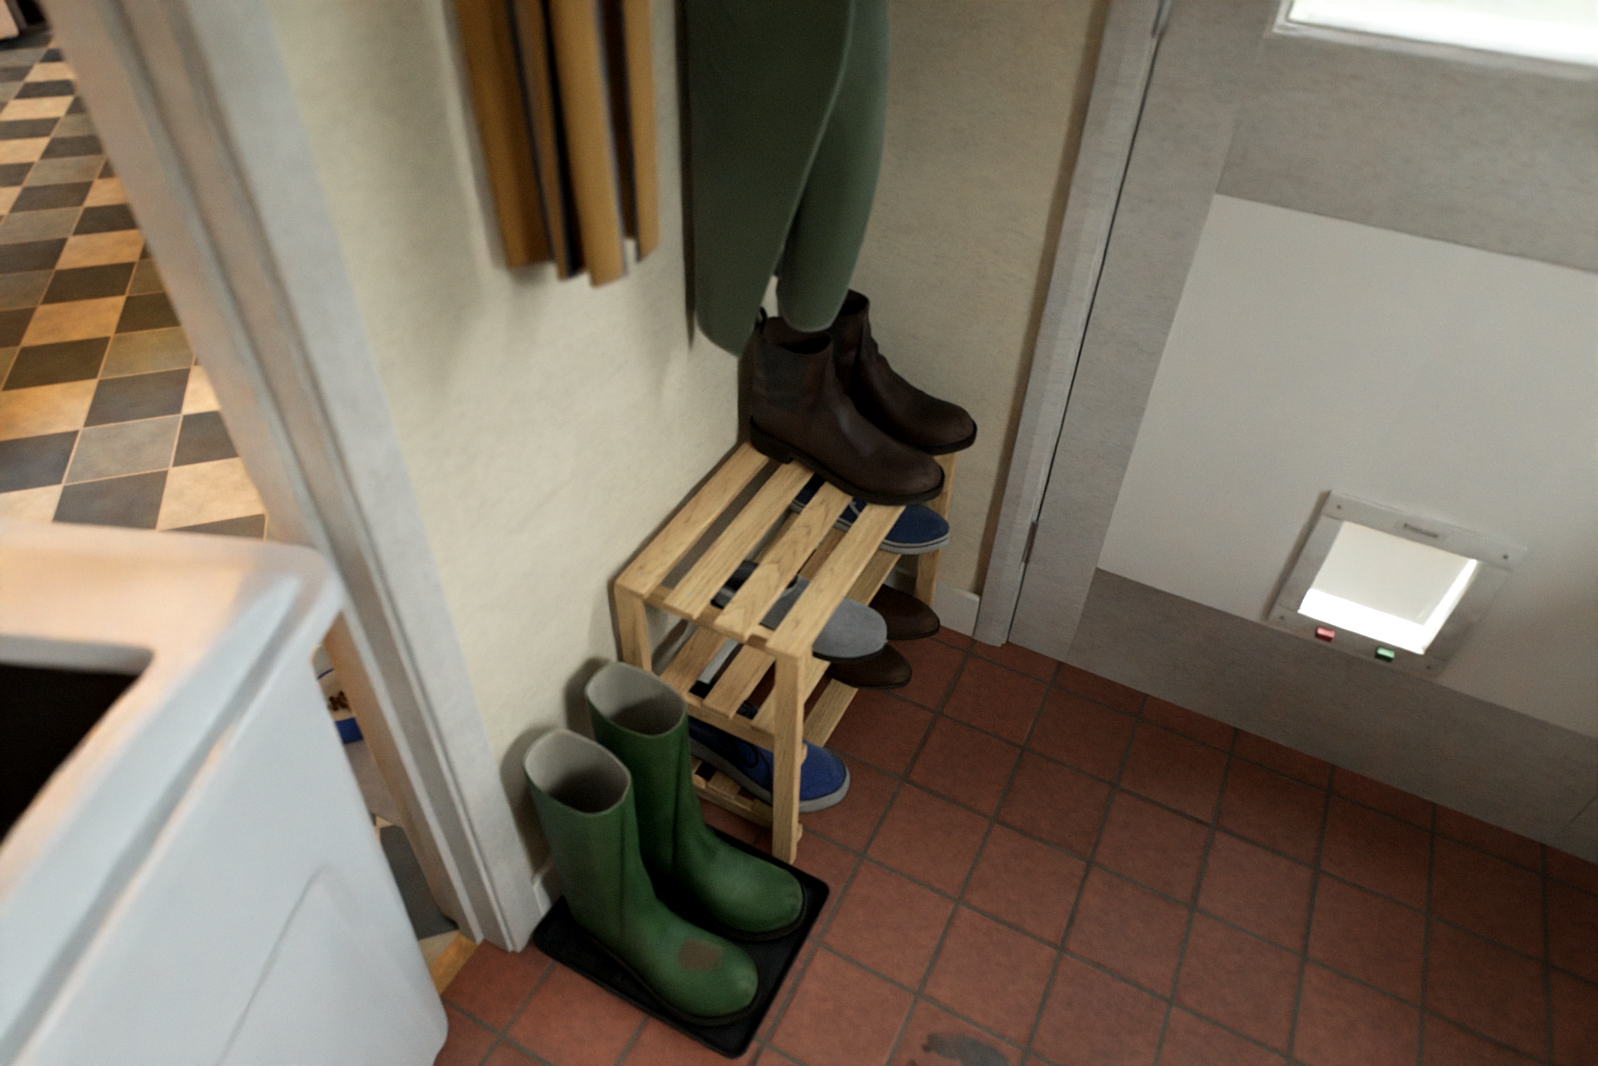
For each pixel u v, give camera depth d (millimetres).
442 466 910
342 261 719
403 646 945
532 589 1111
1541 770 1441
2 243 2798
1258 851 1503
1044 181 1265
